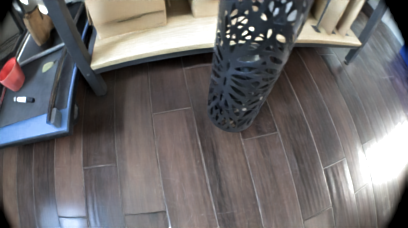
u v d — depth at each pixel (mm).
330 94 686
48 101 472
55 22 331
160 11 518
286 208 505
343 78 731
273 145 591
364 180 526
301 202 510
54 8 297
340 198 506
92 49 555
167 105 643
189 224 488
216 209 508
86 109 630
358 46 644
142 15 514
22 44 573
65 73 517
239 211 505
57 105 467
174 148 582
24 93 486
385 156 563
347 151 580
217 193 528
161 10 515
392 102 696
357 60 802
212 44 545
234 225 487
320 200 509
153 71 702
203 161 567
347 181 530
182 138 596
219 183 540
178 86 675
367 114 653
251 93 448
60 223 450
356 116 646
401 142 589
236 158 573
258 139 599
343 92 695
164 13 528
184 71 703
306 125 623
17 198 455
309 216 488
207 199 520
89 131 595
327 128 619
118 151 571
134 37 548
